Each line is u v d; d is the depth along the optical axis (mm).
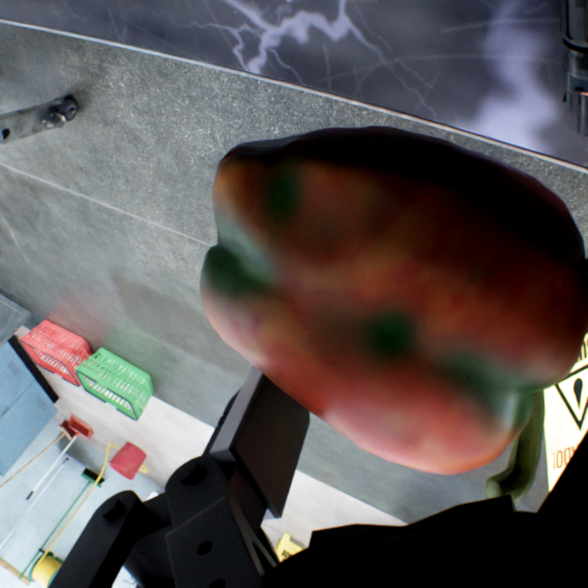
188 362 2917
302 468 3243
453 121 206
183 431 3875
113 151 1894
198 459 115
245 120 1496
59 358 3366
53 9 263
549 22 163
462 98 197
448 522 73
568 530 56
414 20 185
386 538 75
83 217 2344
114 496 116
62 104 1747
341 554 76
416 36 188
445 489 2530
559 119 184
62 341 3780
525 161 1178
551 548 55
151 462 5159
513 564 55
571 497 59
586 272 113
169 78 1517
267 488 120
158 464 5069
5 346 4191
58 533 5498
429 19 182
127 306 2787
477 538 68
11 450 4658
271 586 75
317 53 213
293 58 220
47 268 2966
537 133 192
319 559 77
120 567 100
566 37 149
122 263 2471
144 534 108
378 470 2735
